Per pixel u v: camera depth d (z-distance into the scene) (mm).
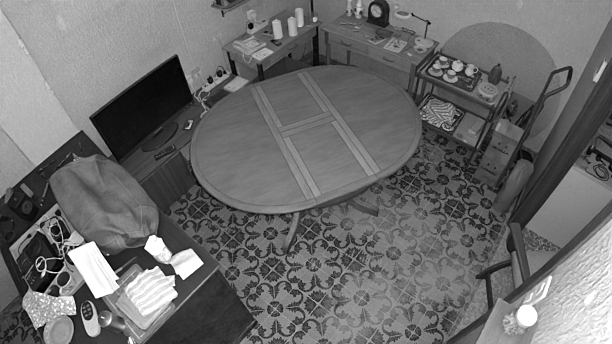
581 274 707
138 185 1569
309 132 2051
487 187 2653
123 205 1403
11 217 1577
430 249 2359
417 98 3300
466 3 2349
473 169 2774
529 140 2737
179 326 1365
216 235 2520
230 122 2144
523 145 2809
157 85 2207
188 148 2589
